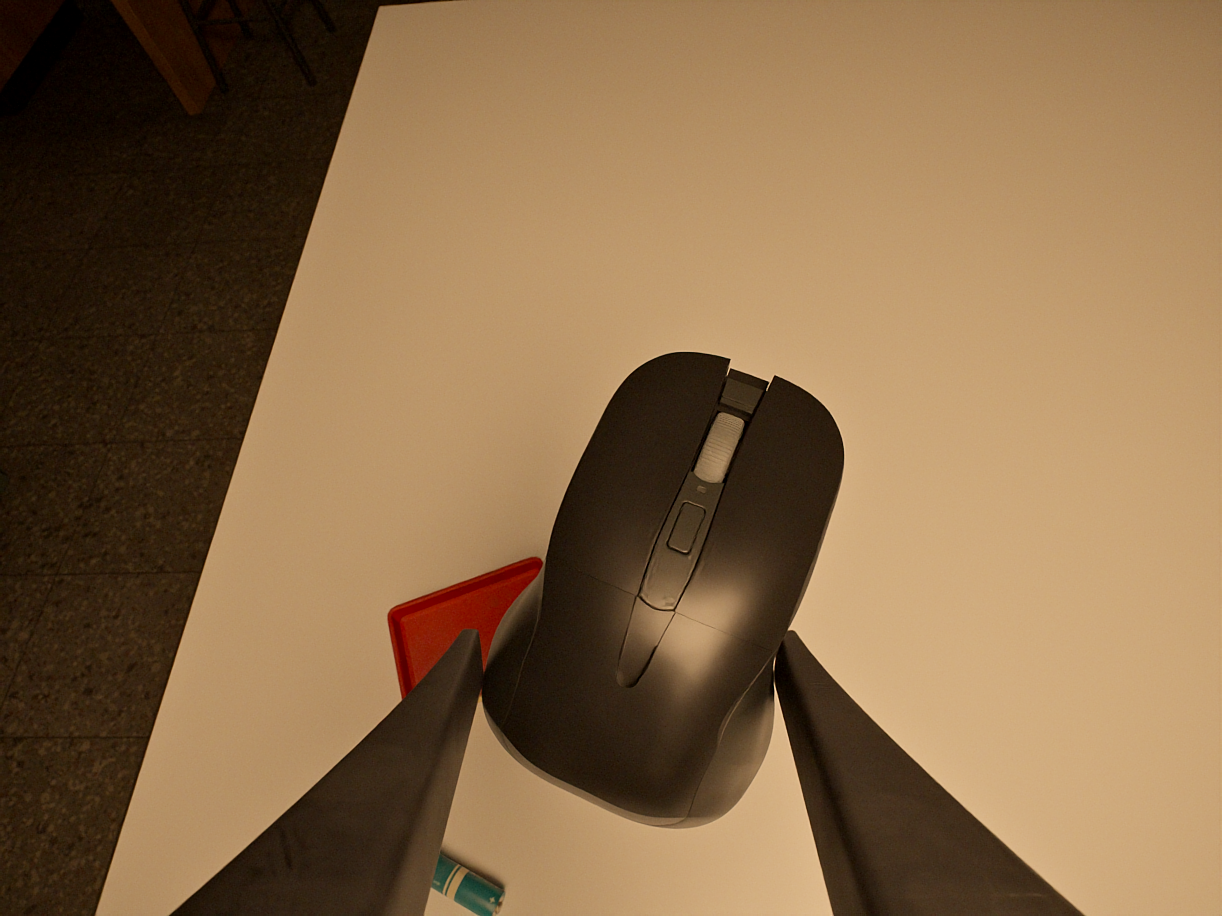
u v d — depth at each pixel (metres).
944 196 0.549
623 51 0.678
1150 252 0.506
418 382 0.502
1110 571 0.397
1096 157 0.556
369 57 0.708
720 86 0.639
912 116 0.598
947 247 0.523
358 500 0.459
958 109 0.597
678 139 0.608
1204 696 0.362
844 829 0.107
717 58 0.660
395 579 0.430
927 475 0.435
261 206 1.852
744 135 0.604
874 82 0.624
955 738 0.362
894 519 0.422
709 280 0.527
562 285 0.536
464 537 0.440
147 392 1.574
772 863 0.341
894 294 0.506
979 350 0.477
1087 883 0.327
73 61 2.278
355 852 0.101
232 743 0.390
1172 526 0.406
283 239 1.783
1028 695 0.369
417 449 0.475
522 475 0.458
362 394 0.501
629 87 0.649
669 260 0.540
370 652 0.409
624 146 0.609
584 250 0.552
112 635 1.297
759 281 0.522
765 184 0.572
